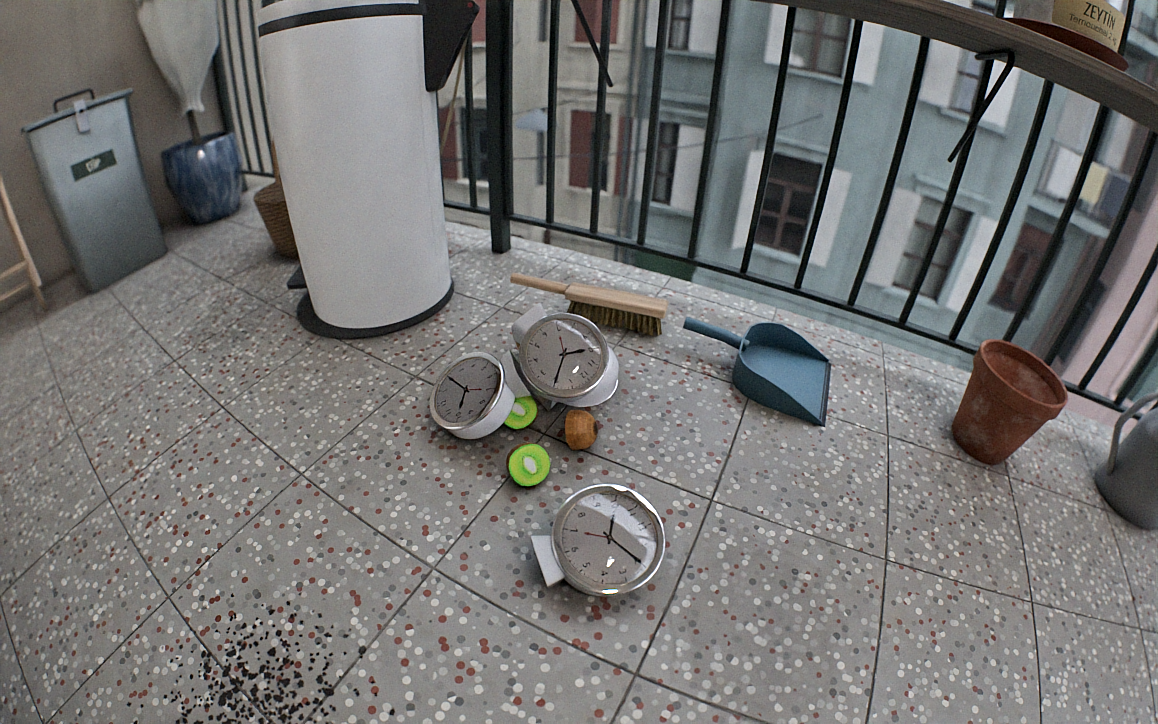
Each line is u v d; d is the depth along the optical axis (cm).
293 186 66.5
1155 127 34.4
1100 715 27.2
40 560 35.0
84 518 42.7
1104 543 47.3
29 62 65.3
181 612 37.4
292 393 69.2
